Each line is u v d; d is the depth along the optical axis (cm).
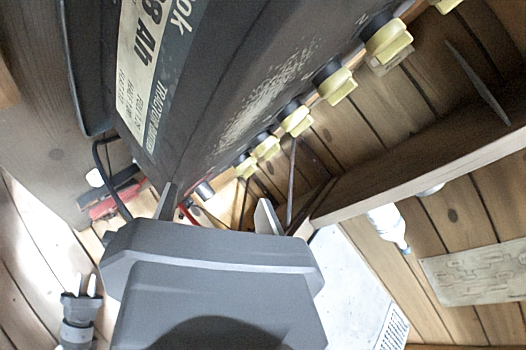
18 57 11.9
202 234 10.4
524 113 18.3
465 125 29.2
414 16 30.2
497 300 45.8
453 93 35.8
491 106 25.6
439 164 27.1
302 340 7.2
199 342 6.0
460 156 24.2
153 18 10.7
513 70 26.4
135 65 14.5
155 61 12.7
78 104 19.7
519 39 21.3
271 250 10.9
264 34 7.5
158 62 12.5
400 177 33.7
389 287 73.5
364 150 55.6
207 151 15.2
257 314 7.8
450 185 44.5
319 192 59.7
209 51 9.7
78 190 37.7
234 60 8.9
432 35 33.1
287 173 77.3
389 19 11.6
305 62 12.2
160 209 12.6
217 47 9.3
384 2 10.4
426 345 74.0
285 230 50.5
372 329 49.0
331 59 15.2
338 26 10.0
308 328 7.8
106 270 8.2
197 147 14.2
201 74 10.9
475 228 44.1
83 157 31.1
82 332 40.4
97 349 48.9
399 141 48.4
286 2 6.3
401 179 32.9
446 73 34.9
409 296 69.1
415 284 64.9
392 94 44.2
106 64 18.2
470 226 44.8
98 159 27.3
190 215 31.4
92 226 63.8
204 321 6.9
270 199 88.9
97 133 26.5
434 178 27.7
